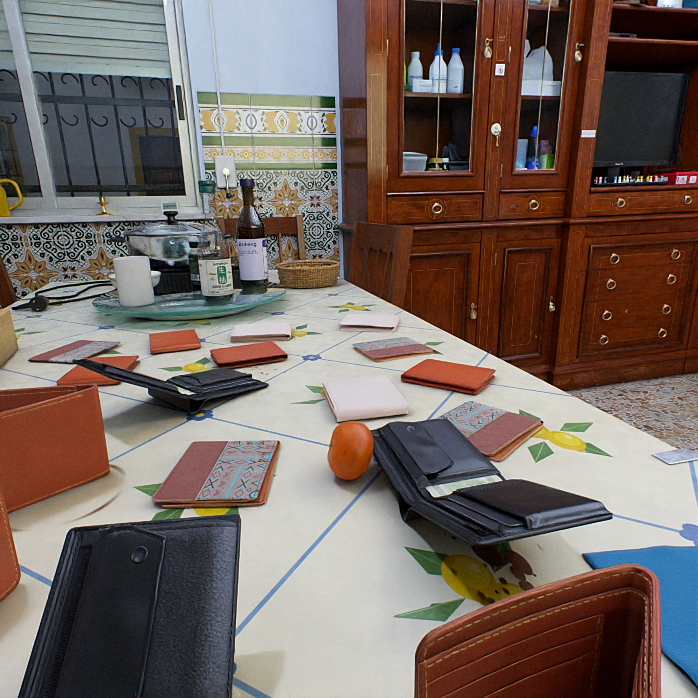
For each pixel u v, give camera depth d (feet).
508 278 8.082
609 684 0.808
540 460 1.620
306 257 8.356
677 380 9.149
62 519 1.381
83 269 7.473
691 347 9.350
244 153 7.667
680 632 0.981
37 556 1.241
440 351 2.781
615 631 0.777
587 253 8.178
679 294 8.969
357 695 0.875
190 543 0.900
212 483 1.486
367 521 1.332
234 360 2.566
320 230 8.303
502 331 8.300
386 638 0.983
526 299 8.284
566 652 0.750
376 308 3.903
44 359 2.747
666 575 1.125
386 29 6.544
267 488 1.479
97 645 0.789
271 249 8.160
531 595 0.701
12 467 1.390
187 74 7.426
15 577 1.138
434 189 7.312
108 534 0.901
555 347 8.544
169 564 0.876
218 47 7.233
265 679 0.907
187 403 2.004
